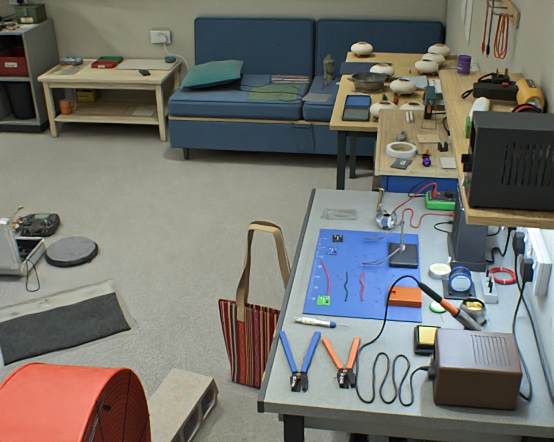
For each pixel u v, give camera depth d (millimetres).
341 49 4609
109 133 4933
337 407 1349
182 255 3396
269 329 2396
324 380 1420
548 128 1103
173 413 2246
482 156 1134
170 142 4748
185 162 4430
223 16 4784
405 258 1808
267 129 4226
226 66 4372
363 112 2939
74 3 4907
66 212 3835
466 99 1708
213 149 4617
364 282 1735
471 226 1715
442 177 2173
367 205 2124
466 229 1721
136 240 3537
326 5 4637
